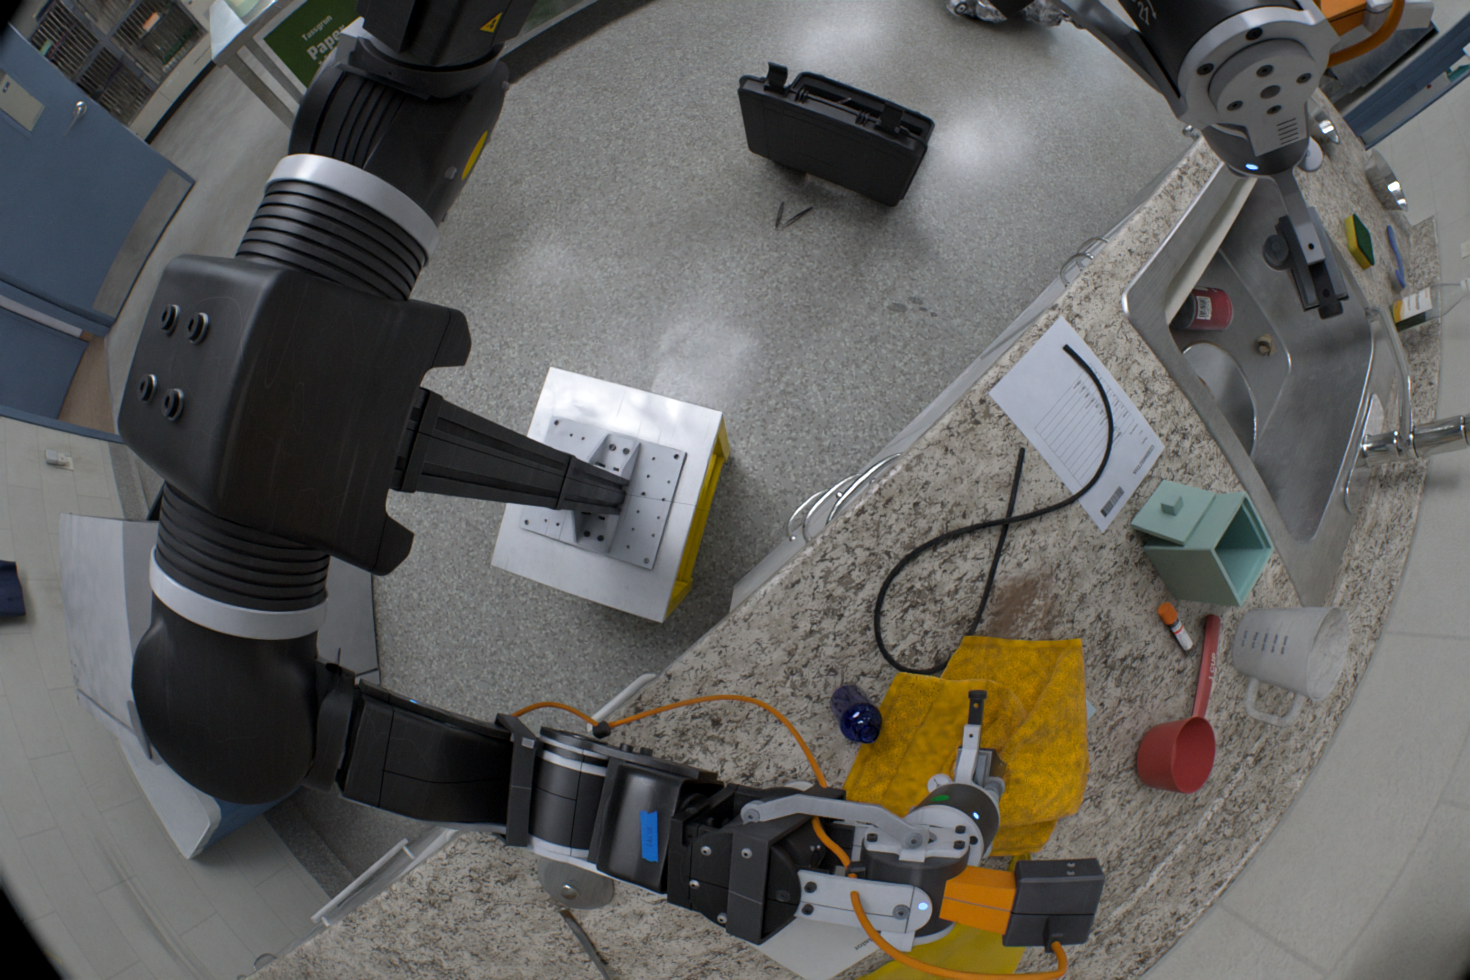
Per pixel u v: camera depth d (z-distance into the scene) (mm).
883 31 1589
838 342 1418
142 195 1150
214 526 142
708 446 896
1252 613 438
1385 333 358
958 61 1583
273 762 151
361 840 1168
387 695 226
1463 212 372
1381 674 318
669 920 393
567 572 862
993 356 1075
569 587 859
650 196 1457
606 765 294
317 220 158
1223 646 443
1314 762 329
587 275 1420
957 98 1554
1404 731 233
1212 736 379
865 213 1472
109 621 432
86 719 515
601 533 857
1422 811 141
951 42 1597
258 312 126
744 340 1410
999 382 467
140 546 499
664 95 1510
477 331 1390
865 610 439
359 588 1214
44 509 645
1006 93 1571
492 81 194
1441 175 468
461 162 209
